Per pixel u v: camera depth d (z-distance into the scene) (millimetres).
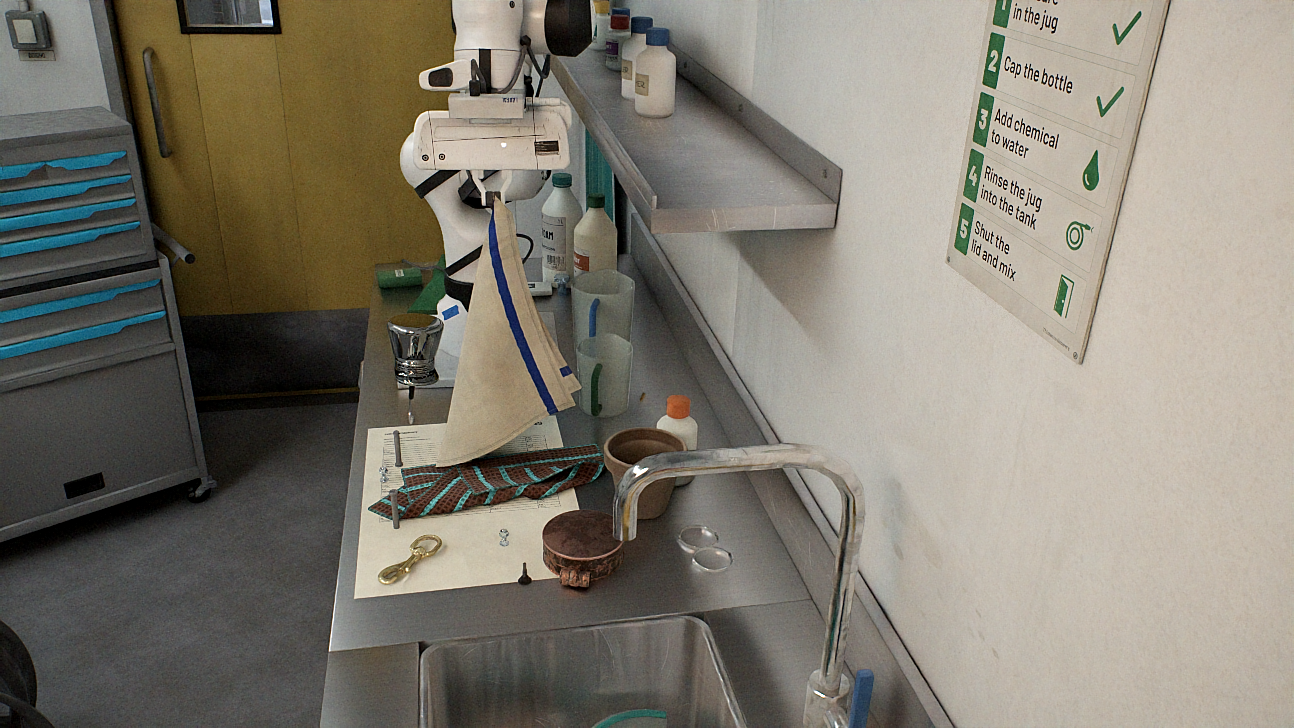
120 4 2919
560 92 3215
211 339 3399
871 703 1092
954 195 896
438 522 1381
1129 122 657
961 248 880
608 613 1224
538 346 1409
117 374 2686
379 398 1693
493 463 1517
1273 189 552
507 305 1374
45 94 2925
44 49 2875
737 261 1577
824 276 1216
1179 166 621
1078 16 702
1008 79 793
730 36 1545
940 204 922
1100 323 705
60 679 2315
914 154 967
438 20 3108
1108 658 718
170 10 2951
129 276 2609
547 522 1327
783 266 1363
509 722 1235
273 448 3248
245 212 3243
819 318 1241
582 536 1292
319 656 2410
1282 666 564
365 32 3082
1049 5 735
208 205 3210
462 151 1298
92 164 2518
